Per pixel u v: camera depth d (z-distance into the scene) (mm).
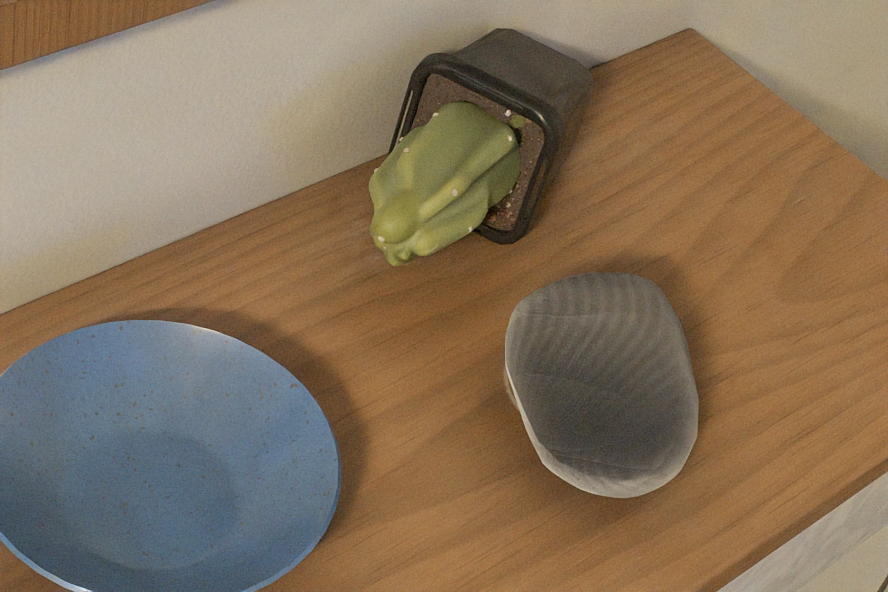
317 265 761
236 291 741
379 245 710
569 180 835
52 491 641
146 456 663
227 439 672
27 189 671
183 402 676
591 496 702
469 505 686
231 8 683
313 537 622
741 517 711
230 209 769
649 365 677
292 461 657
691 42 935
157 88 684
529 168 768
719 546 698
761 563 780
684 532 699
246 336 724
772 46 1032
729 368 769
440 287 767
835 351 790
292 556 616
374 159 818
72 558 613
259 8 694
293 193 790
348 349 731
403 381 725
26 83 633
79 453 657
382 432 703
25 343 698
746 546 701
